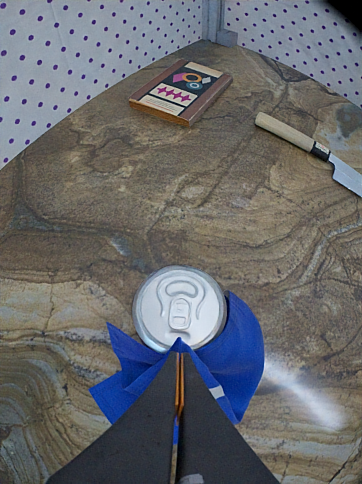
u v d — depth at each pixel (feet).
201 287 0.656
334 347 0.802
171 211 1.095
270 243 0.995
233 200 1.087
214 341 0.608
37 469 0.751
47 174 1.252
